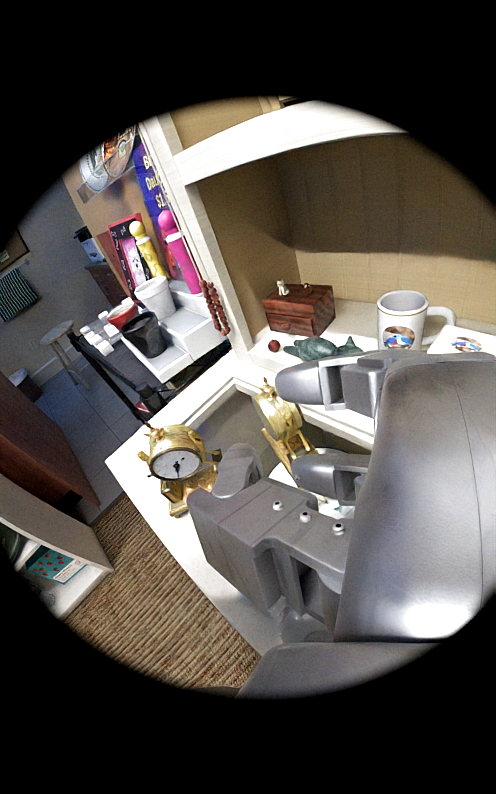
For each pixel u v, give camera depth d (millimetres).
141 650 792
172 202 311
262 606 65
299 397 140
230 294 385
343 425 342
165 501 325
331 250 438
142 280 778
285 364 403
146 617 879
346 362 122
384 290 425
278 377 148
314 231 433
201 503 79
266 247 433
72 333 781
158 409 460
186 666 735
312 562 52
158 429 241
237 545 63
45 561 885
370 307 448
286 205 430
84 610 931
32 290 2246
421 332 311
